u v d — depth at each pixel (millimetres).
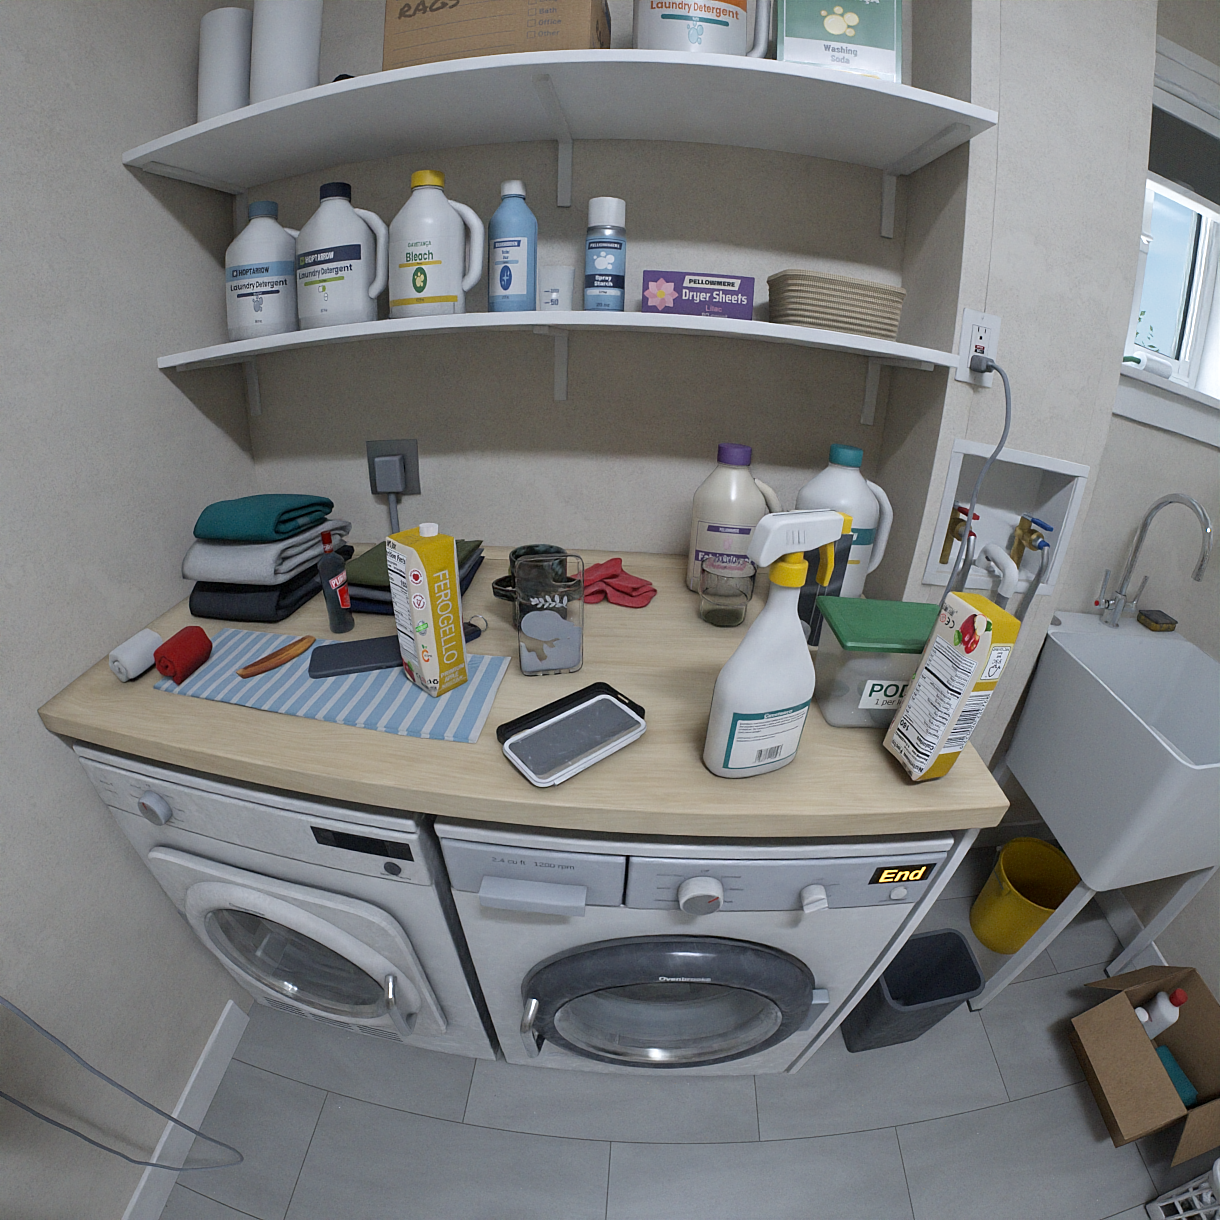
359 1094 852
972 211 576
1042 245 579
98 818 650
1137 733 685
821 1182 709
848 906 590
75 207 469
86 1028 533
